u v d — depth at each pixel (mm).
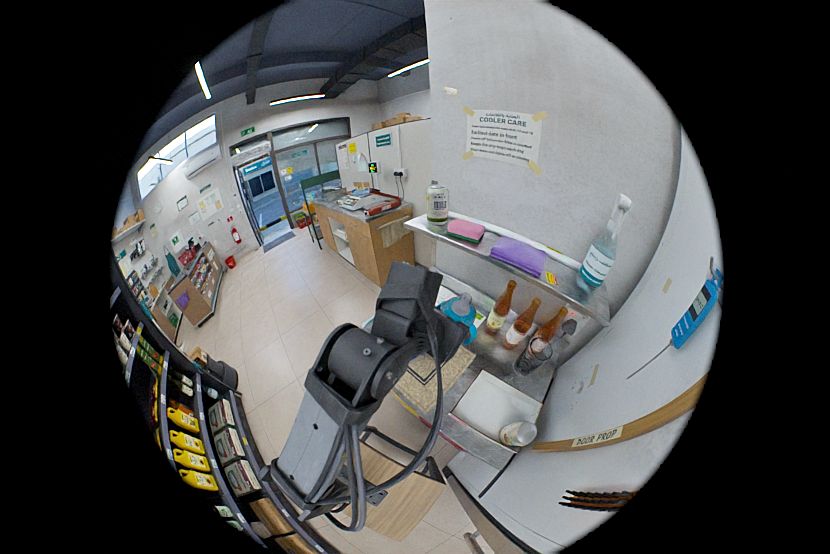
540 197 347
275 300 1900
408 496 245
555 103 169
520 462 237
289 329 1570
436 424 156
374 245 1553
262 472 56
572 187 269
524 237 413
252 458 399
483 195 465
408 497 242
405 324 187
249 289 2081
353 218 1548
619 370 151
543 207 355
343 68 1449
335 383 136
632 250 198
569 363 406
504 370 475
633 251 196
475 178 451
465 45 162
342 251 2496
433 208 469
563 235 347
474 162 422
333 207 1748
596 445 73
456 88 293
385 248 1671
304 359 1326
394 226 1524
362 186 1920
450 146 438
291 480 63
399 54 1149
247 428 642
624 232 203
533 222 397
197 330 1296
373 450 374
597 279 233
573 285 292
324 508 59
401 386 459
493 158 376
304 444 93
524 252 350
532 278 319
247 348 1308
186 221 1342
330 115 2856
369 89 2960
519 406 372
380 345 141
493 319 550
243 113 1248
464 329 281
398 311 190
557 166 270
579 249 326
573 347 441
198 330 1302
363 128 3712
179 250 1310
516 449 258
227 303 1822
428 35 166
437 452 793
